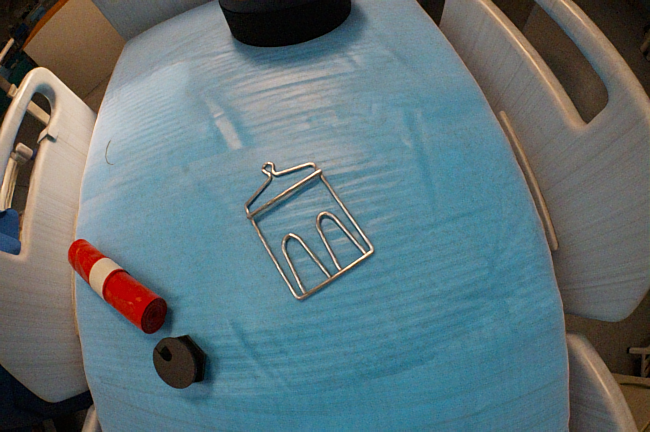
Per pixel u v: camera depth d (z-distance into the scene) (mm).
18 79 1633
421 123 391
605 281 228
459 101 398
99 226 380
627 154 175
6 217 400
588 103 1096
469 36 437
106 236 374
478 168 359
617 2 1850
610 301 214
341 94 413
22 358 184
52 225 356
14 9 1443
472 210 340
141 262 353
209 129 415
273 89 430
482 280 308
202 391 287
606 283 226
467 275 312
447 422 252
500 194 344
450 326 296
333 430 264
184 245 356
